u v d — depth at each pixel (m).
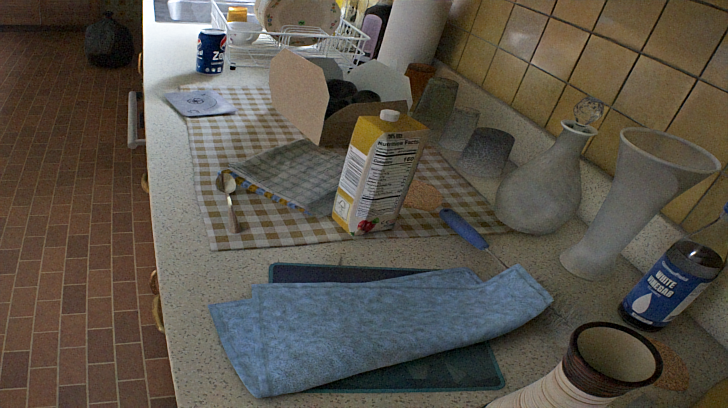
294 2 1.310
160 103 0.989
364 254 0.672
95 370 1.362
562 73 0.864
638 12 0.703
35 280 1.617
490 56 1.043
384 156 0.607
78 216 1.951
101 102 2.890
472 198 0.842
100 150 2.414
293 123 0.983
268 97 1.091
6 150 2.284
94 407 1.257
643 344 0.269
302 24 1.366
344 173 0.661
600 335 0.278
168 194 0.722
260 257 0.635
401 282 0.627
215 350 0.498
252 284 0.584
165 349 1.475
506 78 1.005
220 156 0.837
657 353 0.260
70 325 1.484
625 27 0.729
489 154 1.009
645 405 0.401
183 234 0.650
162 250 0.617
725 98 0.599
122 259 1.783
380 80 1.008
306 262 0.640
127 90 3.094
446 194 0.841
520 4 0.946
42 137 2.440
